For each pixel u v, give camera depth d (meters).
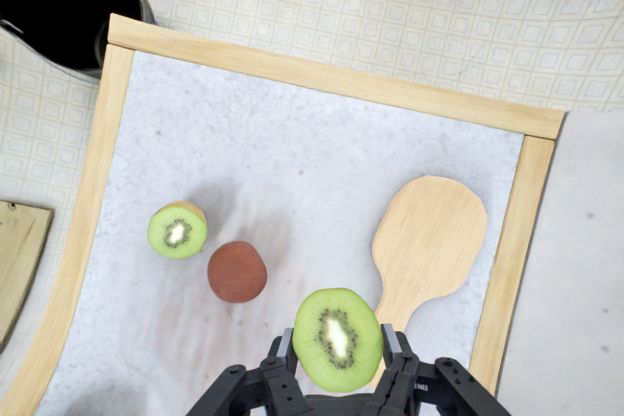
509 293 0.339
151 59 0.357
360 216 0.346
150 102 0.357
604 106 1.120
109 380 0.360
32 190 1.222
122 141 0.359
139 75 0.358
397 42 1.153
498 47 1.135
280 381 0.153
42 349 0.364
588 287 0.334
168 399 0.356
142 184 0.358
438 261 0.326
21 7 1.035
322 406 0.143
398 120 0.343
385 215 0.334
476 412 0.133
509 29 1.134
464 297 0.340
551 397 0.337
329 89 0.348
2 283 1.203
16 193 1.224
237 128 0.352
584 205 0.334
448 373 0.157
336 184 0.347
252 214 0.351
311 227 0.348
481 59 1.138
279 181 0.350
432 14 1.147
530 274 0.337
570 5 1.126
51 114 1.218
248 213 0.351
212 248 0.354
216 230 0.353
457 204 0.325
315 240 0.348
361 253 0.346
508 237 0.339
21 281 1.198
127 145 0.359
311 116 0.348
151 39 0.358
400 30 1.152
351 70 0.347
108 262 0.360
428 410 0.342
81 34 1.160
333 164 0.347
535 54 1.130
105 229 0.360
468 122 0.341
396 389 0.141
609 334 0.334
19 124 1.223
